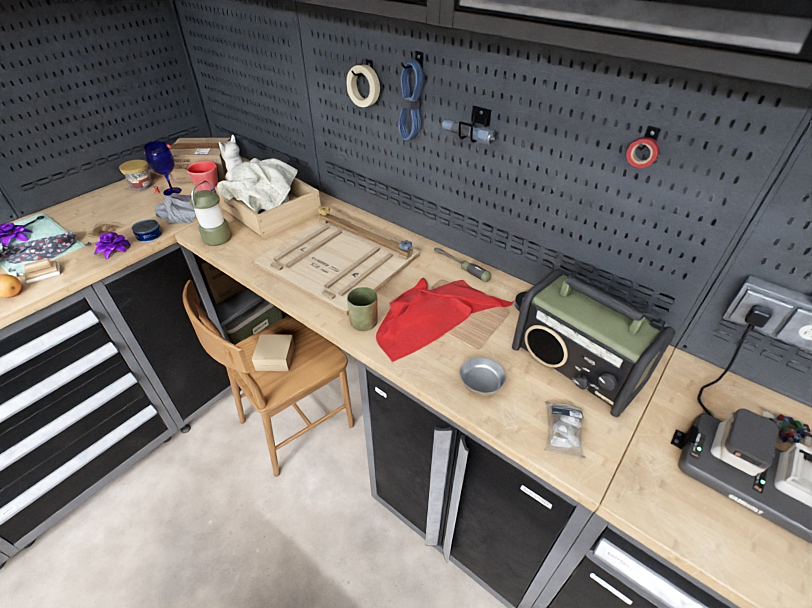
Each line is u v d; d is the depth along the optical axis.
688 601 0.887
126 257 1.501
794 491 0.873
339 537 1.755
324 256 1.473
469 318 1.283
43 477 1.615
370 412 1.394
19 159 1.596
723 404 1.074
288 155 1.963
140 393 1.788
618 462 0.966
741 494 0.882
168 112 1.922
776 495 0.878
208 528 1.779
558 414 1.012
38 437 1.520
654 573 0.919
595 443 0.998
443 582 1.642
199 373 1.986
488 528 1.299
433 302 1.319
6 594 1.612
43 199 1.703
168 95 1.894
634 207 1.076
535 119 1.113
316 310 1.311
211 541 1.743
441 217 1.592
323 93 1.520
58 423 1.557
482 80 1.145
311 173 1.796
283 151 1.835
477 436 1.046
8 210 1.633
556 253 1.275
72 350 1.504
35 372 1.441
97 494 1.878
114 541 1.743
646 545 0.872
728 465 0.924
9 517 1.547
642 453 0.981
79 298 1.450
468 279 1.415
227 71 1.785
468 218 1.415
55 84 1.587
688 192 0.986
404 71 1.230
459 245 1.499
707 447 0.954
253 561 1.692
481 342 1.215
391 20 1.216
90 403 1.619
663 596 0.907
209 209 1.465
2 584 1.635
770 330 0.982
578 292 1.081
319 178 1.781
